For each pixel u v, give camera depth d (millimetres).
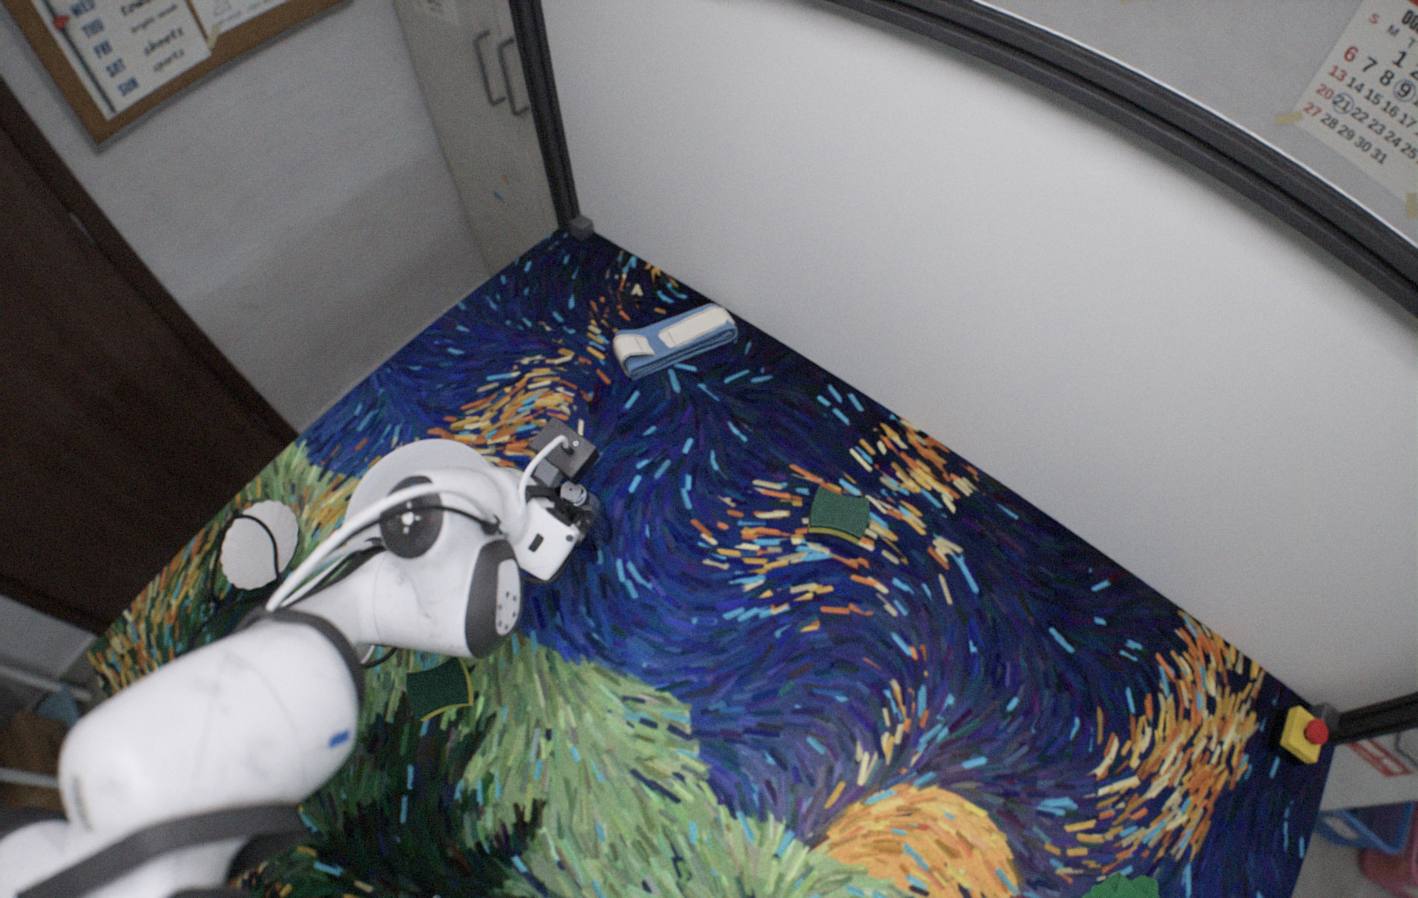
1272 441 603
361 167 1478
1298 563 674
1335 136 723
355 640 497
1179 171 494
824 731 801
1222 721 799
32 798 982
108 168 925
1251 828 713
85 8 704
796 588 902
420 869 678
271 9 1020
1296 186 397
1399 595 577
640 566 910
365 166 1487
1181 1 759
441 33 1190
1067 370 756
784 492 980
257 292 1420
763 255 992
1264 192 420
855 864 713
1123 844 716
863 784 766
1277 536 676
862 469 1005
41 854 177
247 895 223
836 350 1047
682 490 975
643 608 878
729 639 861
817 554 930
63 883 162
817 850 722
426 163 1645
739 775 768
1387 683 662
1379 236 369
